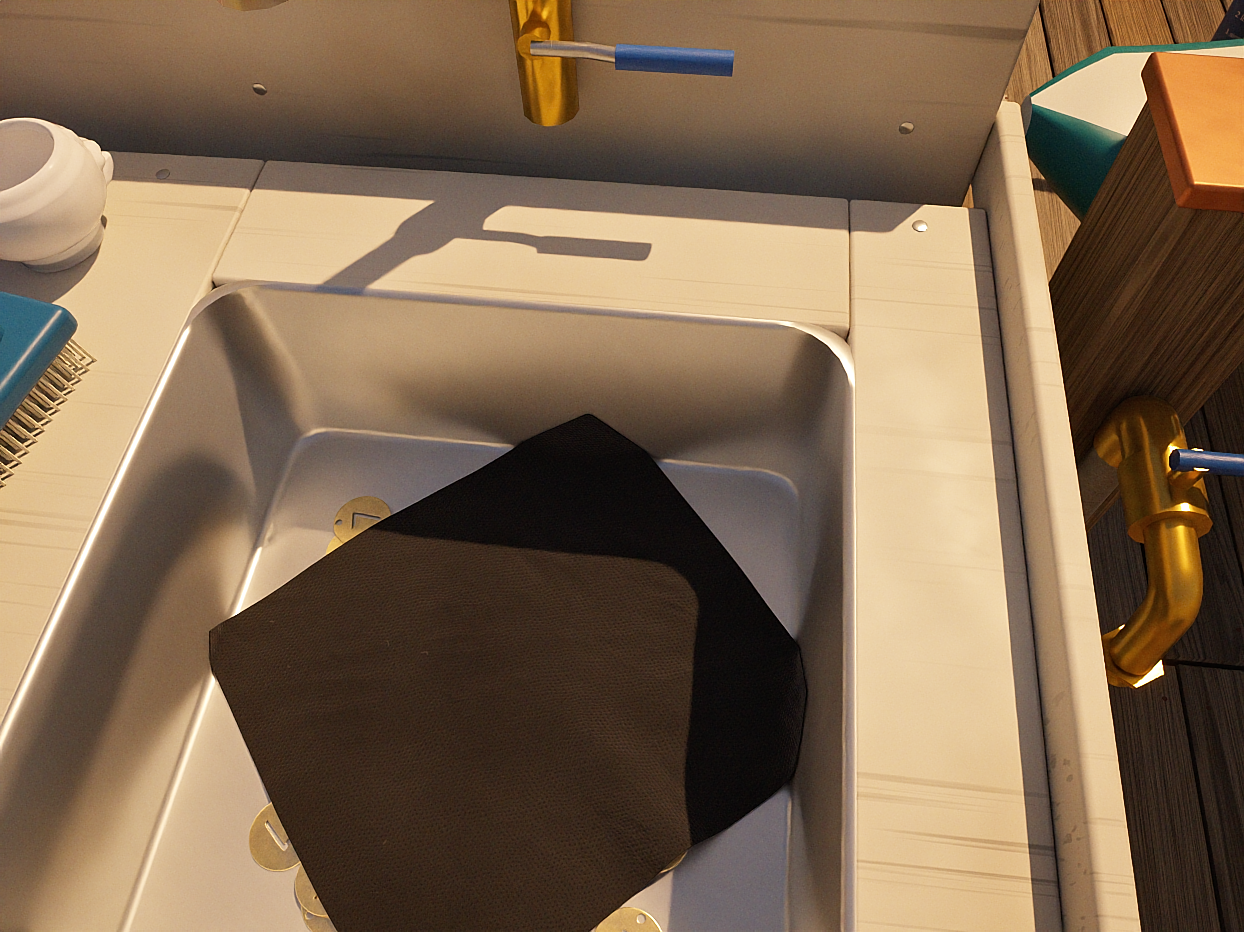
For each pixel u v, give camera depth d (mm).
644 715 531
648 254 521
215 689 548
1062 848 351
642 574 578
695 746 522
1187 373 527
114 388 481
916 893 349
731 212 537
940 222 529
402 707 539
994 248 514
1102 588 1369
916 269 511
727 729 528
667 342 513
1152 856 1176
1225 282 463
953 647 399
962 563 419
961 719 383
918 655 397
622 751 513
